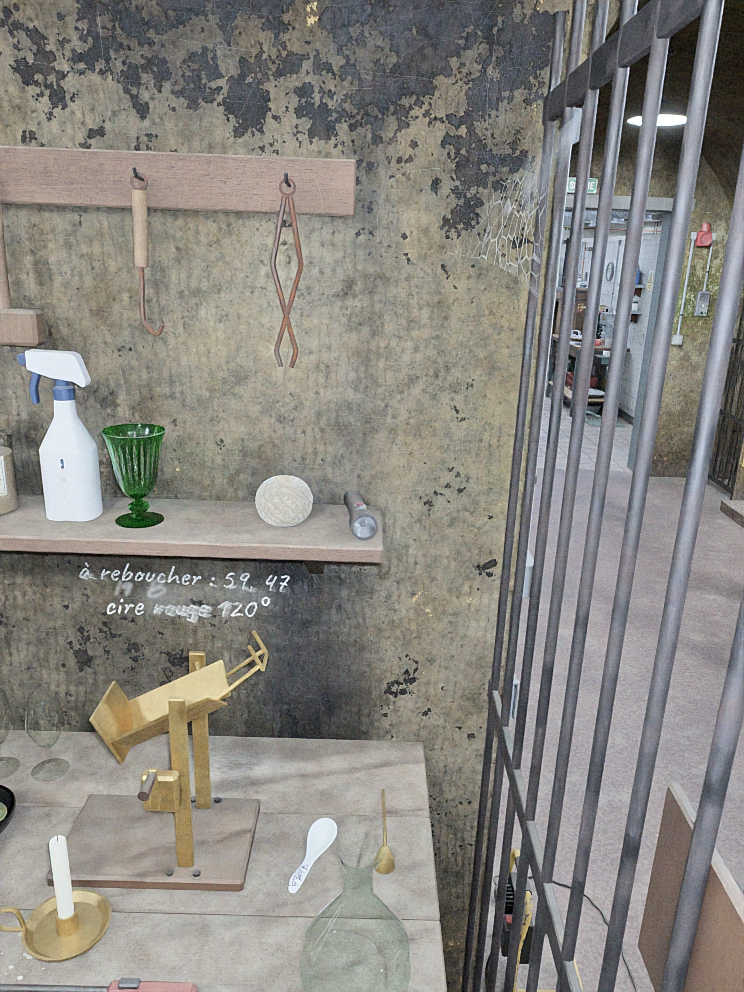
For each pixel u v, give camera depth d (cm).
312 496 121.6
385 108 113.1
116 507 125.7
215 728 147.5
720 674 347.5
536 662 351.9
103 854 113.9
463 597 138.8
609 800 263.8
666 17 64.7
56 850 98.0
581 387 88.0
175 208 114.5
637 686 335.2
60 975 97.3
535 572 107.7
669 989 57.6
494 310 122.2
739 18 356.6
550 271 105.3
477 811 154.0
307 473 131.2
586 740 296.1
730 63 424.1
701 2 57.8
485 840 156.7
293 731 147.6
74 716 146.5
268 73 111.4
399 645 141.6
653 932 64.1
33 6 106.4
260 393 126.8
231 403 127.3
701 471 56.1
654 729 63.2
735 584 446.1
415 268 120.1
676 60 437.3
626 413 886.3
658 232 1383.1
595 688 332.3
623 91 78.2
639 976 199.2
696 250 604.2
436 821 154.4
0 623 139.8
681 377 636.2
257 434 129.0
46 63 110.7
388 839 121.8
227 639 141.2
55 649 141.7
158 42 109.0
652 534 522.8
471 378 125.6
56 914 102.1
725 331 52.9
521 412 122.9
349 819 125.8
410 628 140.6
